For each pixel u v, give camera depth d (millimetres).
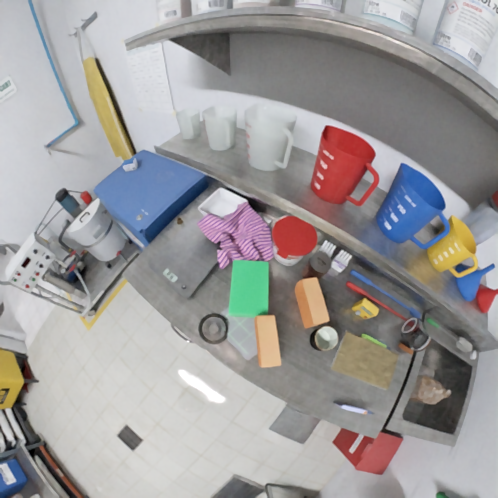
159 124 783
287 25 128
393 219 322
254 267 673
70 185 1131
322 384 504
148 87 600
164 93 596
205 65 429
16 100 390
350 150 366
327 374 521
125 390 1082
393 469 406
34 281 728
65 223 1042
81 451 659
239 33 301
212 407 1083
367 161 286
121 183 883
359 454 581
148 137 923
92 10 254
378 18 91
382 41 91
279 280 692
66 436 698
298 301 643
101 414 926
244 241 728
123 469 670
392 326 586
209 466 808
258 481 736
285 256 593
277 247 621
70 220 1054
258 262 683
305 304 576
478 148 178
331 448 861
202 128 577
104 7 248
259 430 992
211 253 716
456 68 58
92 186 1337
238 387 1170
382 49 99
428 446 355
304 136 481
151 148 998
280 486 698
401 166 286
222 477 754
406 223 297
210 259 703
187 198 871
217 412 1065
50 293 898
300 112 428
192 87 525
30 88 427
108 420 910
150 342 1310
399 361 512
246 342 581
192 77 487
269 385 511
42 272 775
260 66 368
